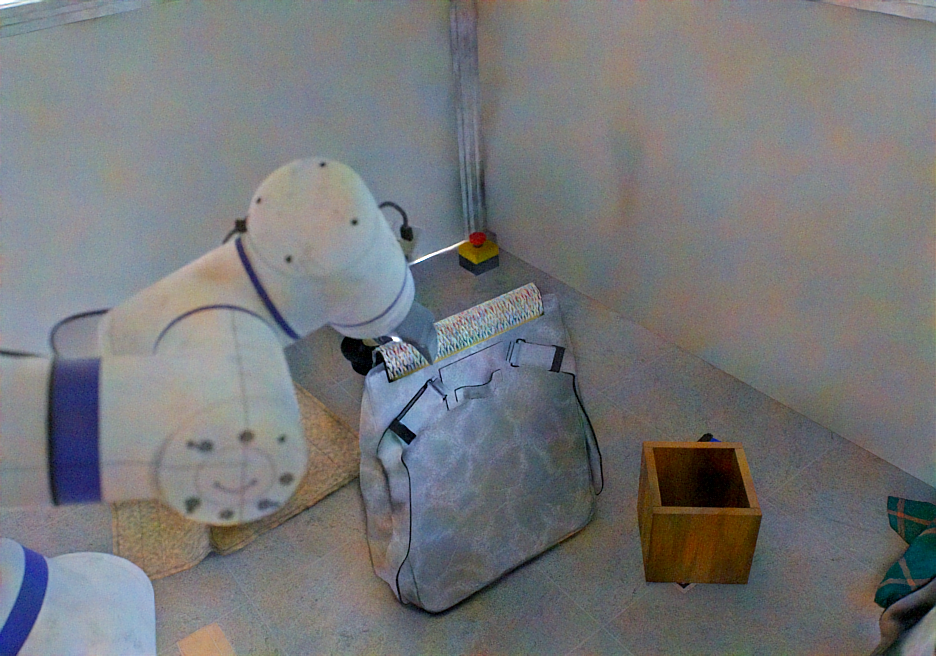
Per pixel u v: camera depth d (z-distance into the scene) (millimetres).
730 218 1373
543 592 1150
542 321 1089
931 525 1171
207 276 653
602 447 1382
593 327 1672
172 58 1399
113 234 1467
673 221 1480
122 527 1296
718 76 1282
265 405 533
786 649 1053
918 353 1192
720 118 1310
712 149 1347
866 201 1165
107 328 655
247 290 645
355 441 1428
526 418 1115
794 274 1314
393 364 979
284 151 1605
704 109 1328
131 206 1465
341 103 1637
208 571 1218
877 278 1198
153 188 1476
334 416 1487
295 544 1251
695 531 1085
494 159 1846
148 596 909
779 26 1166
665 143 1423
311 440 1438
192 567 1224
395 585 1074
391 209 1829
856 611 1091
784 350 1391
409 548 1034
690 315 1540
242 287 646
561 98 1590
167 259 1551
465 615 1127
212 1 1399
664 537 1097
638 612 1113
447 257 1947
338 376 1592
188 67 1422
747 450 1354
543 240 1817
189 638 1046
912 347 1196
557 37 1533
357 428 1462
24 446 492
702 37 1277
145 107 1407
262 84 1518
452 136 1846
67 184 1382
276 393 554
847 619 1082
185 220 1540
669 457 1183
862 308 1238
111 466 513
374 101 1682
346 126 1667
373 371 989
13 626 741
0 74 1252
